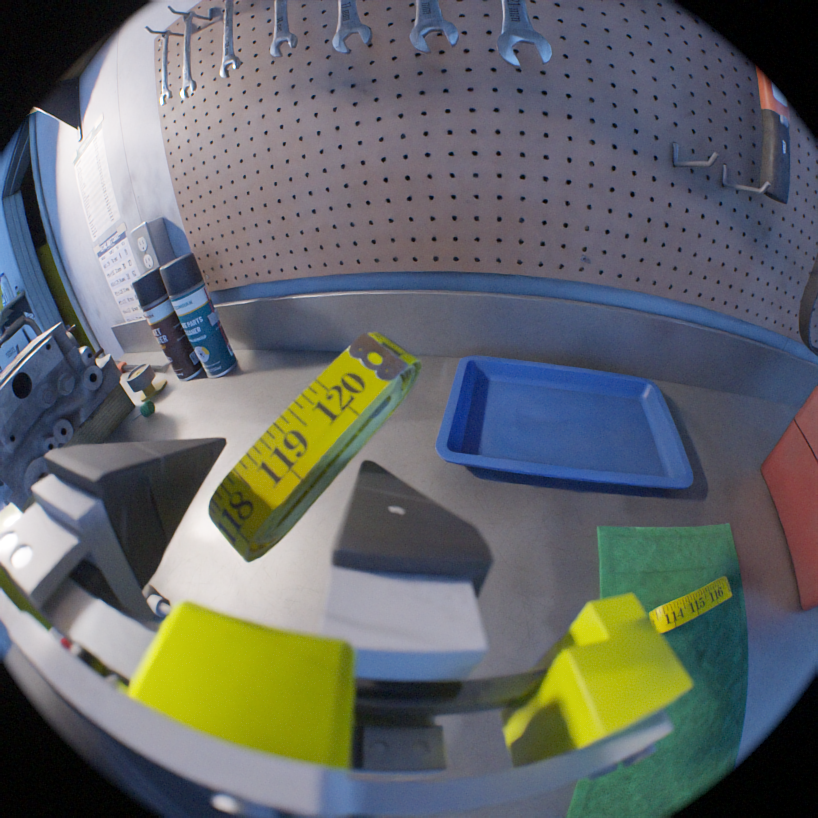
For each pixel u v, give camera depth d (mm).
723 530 184
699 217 201
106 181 304
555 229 280
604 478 237
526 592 199
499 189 267
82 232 401
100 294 549
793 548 124
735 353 283
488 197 277
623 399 338
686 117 127
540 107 190
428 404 368
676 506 223
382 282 405
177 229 389
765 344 264
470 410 350
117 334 614
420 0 96
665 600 160
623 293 322
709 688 86
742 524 182
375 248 349
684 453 239
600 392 350
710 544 180
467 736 122
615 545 209
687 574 169
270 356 496
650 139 169
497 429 324
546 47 112
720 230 196
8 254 489
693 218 206
